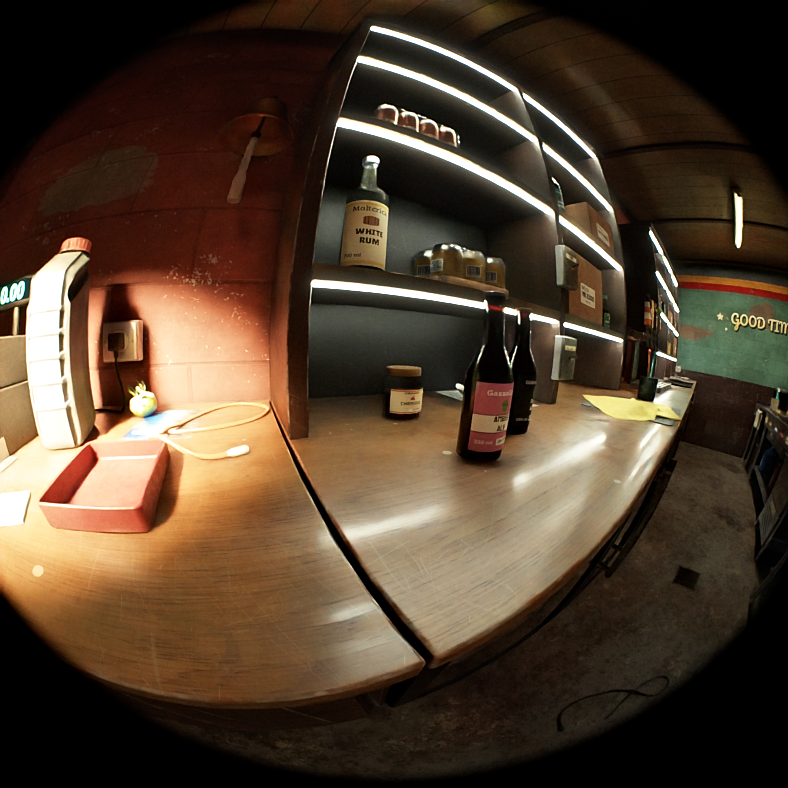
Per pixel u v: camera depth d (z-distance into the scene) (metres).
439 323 0.780
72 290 0.201
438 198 0.623
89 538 0.098
